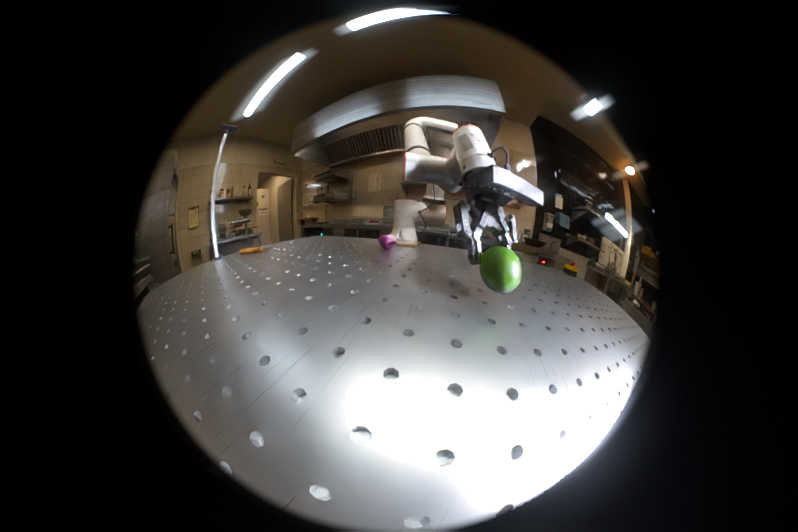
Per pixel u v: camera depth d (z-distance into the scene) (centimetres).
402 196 185.8
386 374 10.2
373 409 6.6
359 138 147.3
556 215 105.9
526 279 31.7
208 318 8.3
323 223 181.5
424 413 6.4
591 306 14.2
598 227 67.1
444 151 46.6
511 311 17.4
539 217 123.5
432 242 126.1
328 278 25.7
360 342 12.2
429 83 50.9
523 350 10.2
